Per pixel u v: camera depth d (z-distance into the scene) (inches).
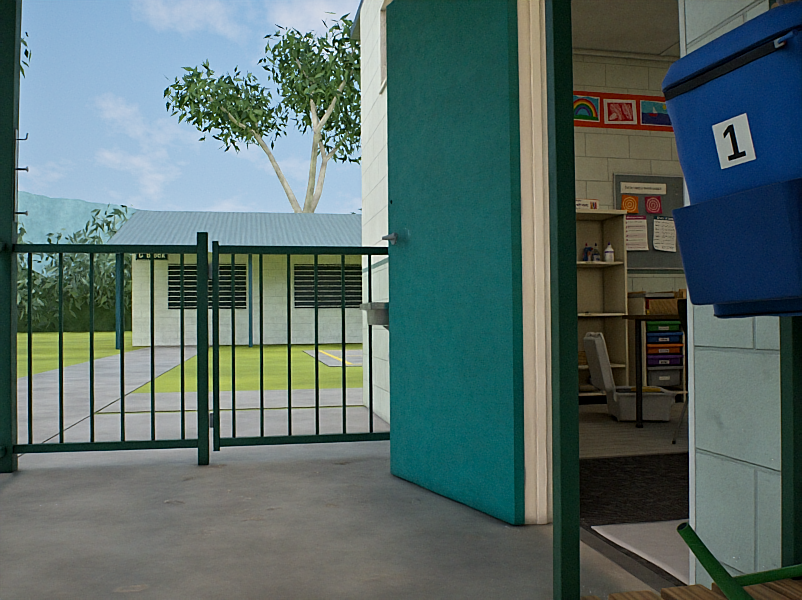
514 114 92.01
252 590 69.66
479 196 97.94
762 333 48.17
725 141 37.59
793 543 43.45
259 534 88.33
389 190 123.09
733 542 51.04
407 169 117.09
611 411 191.58
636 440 153.61
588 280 234.84
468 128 100.44
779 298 34.63
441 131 107.20
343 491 110.70
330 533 88.64
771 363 47.30
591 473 121.45
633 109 239.85
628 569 74.01
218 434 132.73
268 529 90.47
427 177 111.06
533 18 93.03
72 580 72.07
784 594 41.96
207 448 131.91
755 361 48.87
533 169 92.65
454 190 103.84
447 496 105.44
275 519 95.09
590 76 237.31
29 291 127.16
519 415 91.20
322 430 173.22
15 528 90.41
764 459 47.93
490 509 95.36
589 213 220.15
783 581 43.23
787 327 44.10
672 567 74.25
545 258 93.02
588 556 78.72
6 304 125.01
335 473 123.92
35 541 85.03
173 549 82.39
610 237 230.51
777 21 33.38
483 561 77.68
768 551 47.43
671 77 40.17
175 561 78.20
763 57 34.34
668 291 224.04
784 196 33.13
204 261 132.61
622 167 238.74
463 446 101.52
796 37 32.87
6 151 125.57
